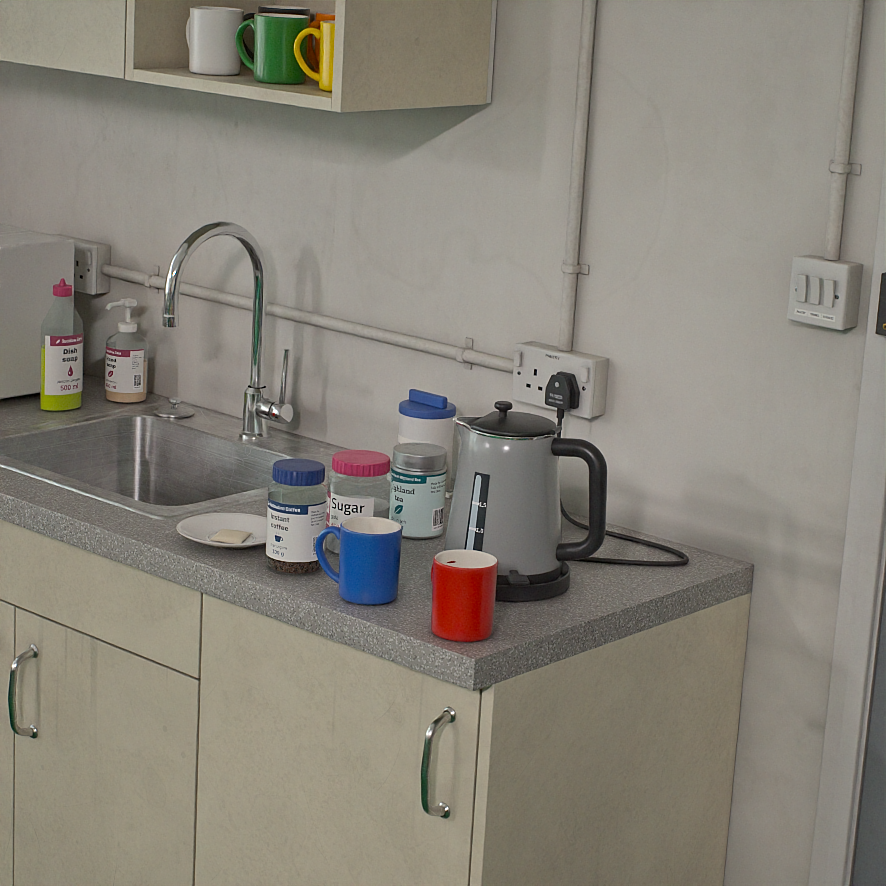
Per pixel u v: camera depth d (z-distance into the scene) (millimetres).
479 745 2712
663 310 3122
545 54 3193
